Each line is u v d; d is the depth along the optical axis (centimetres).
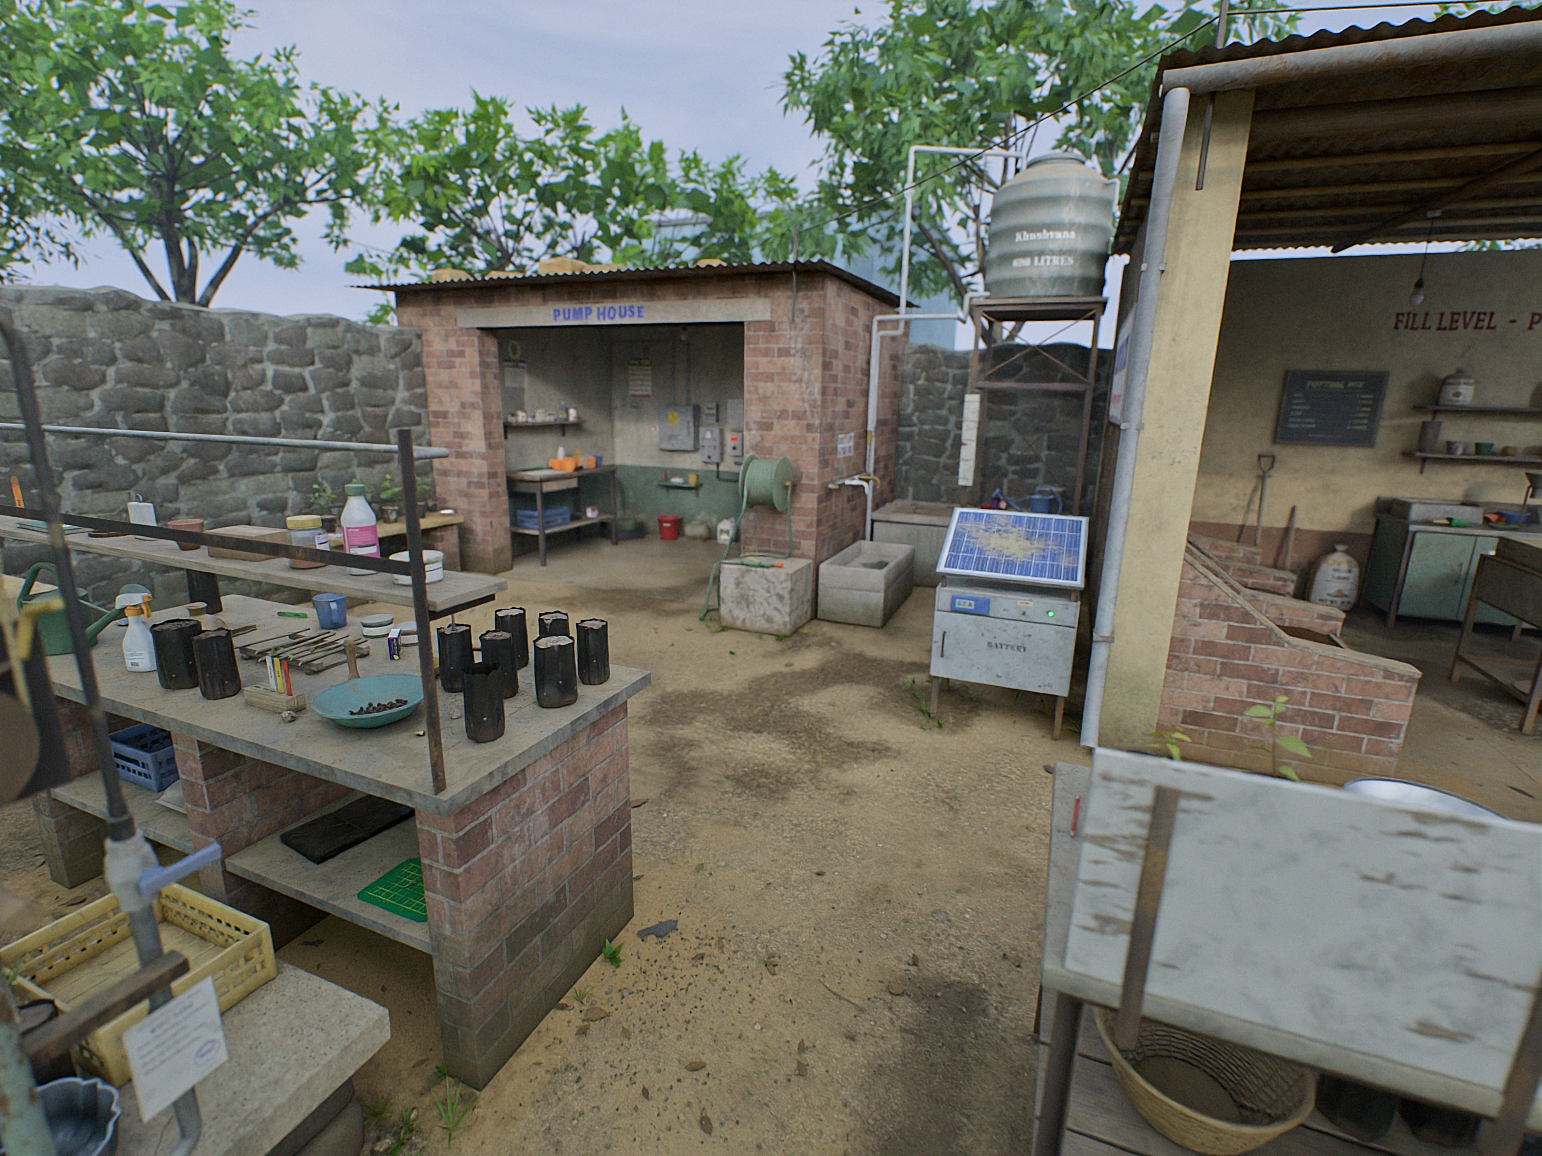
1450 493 564.0
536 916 178.8
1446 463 561.0
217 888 192.5
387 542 606.3
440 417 626.2
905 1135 158.5
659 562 705.4
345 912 173.4
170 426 450.0
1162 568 302.4
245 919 152.3
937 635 356.7
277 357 505.3
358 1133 147.7
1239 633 312.5
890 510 655.8
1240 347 596.4
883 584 508.3
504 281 546.1
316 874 184.9
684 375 795.4
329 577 150.4
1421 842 86.1
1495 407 524.3
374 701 180.7
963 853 259.7
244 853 192.5
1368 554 590.0
